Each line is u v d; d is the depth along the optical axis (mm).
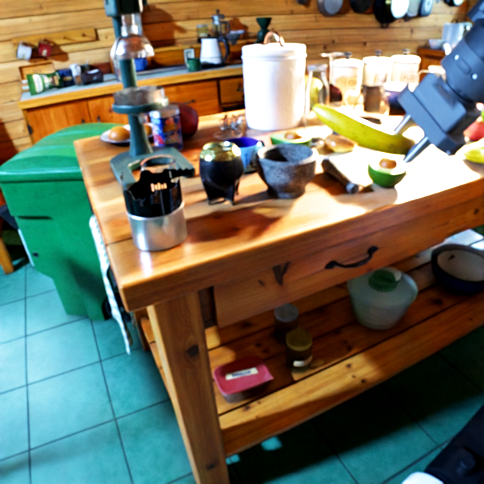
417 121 520
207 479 1037
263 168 761
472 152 918
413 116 523
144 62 2471
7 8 2227
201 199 814
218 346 1379
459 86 448
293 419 1111
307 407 1143
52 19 2366
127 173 898
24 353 1642
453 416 1297
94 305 1766
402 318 1442
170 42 2771
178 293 627
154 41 2723
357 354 1326
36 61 2442
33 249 1660
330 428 1300
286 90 1153
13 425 1333
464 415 1296
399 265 1728
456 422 1276
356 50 3483
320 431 1295
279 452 1236
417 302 1513
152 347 1379
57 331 1760
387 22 3395
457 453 980
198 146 1113
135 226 635
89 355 1631
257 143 939
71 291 1773
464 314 1435
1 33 2275
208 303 742
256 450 1246
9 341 1708
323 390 1192
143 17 2607
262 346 1365
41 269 1718
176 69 2550
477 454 991
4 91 2437
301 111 1232
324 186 843
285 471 1178
